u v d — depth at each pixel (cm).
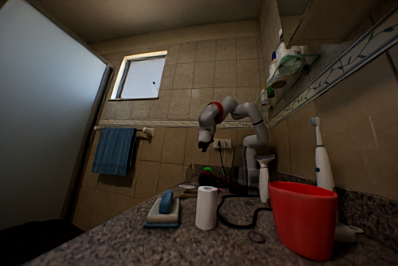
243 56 105.3
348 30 26.0
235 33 115.1
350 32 26.4
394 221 17.1
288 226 17.4
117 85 126.8
